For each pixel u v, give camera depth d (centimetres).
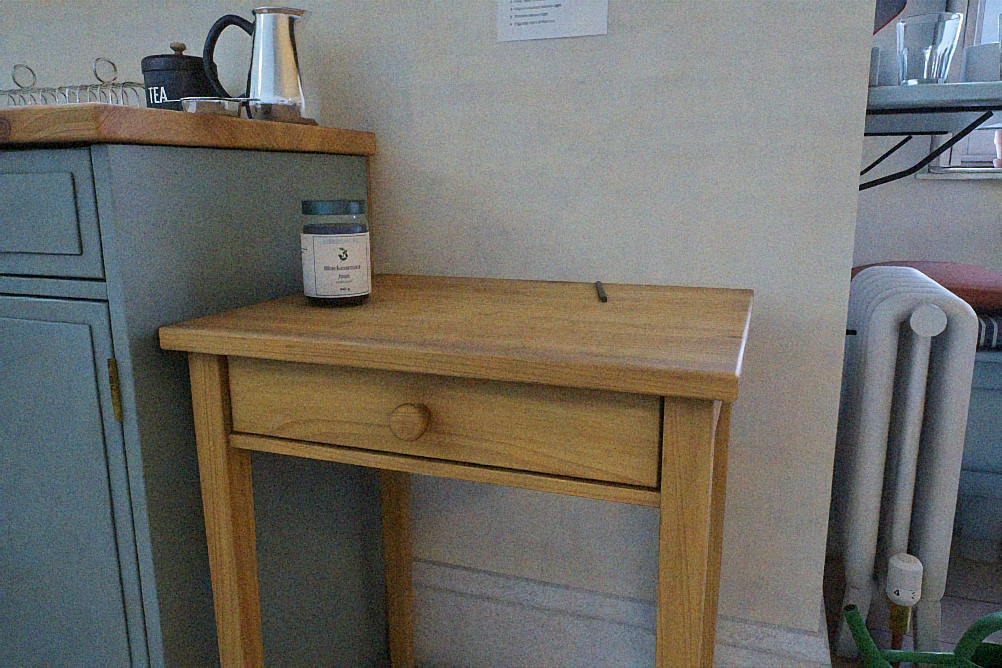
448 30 102.0
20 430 75.5
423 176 107.5
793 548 99.5
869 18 84.7
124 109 64.9
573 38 96.5
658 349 58.8
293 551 95.4
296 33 97.9
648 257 98.6
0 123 66.2
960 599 141.0
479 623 116.7
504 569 115.7
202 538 79.4
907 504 116.3
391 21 104.6
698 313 74.2
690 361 54.9
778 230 92.4
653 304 79.5
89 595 76.7
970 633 100.4
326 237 76.4
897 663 114.8
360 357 61.8
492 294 87.0
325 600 103.4
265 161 85.1
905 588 110.6
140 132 66.7
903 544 117.7
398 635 113.0
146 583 73.9
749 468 99.5
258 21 97.0
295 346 63.9
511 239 104.8
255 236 84.3
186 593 77.6
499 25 99.2
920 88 86.9
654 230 97.7
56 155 67.0
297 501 95.5
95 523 74.3
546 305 79.3
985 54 99.1
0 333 73.7
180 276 74.0
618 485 59.0
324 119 111.3
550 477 60.7
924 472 120.4
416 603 120.1
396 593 111.5
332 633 105.7
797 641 100.9
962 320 108.3
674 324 68.7
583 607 110.6
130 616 75.6
